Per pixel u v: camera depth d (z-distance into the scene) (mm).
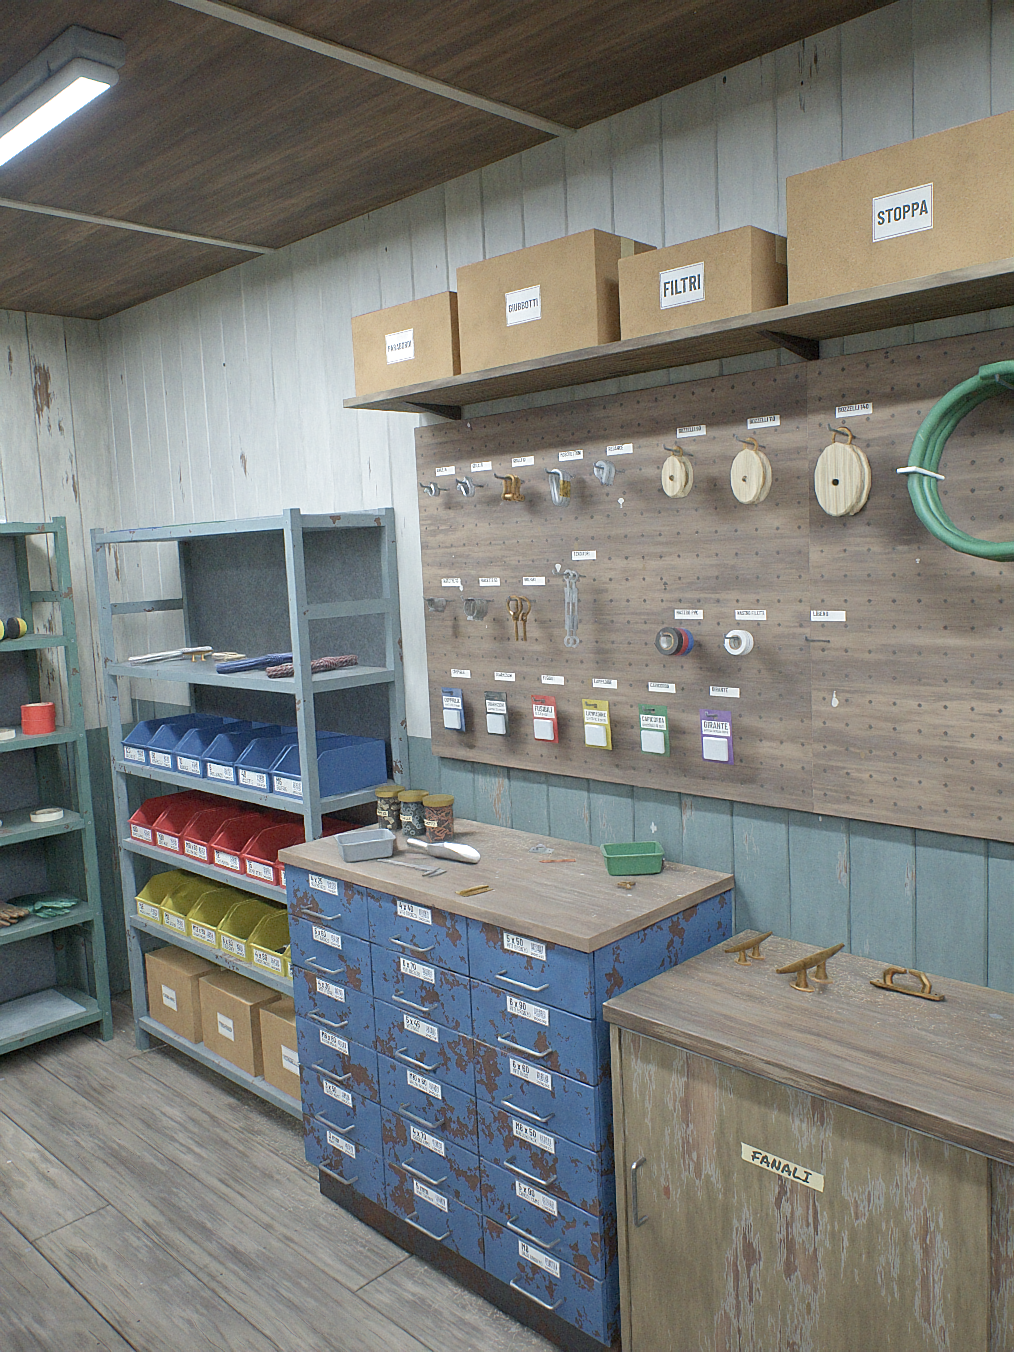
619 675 2603
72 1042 4032
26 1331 2513
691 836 2548
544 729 2731
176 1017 3773
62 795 4273
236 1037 3491
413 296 3007
